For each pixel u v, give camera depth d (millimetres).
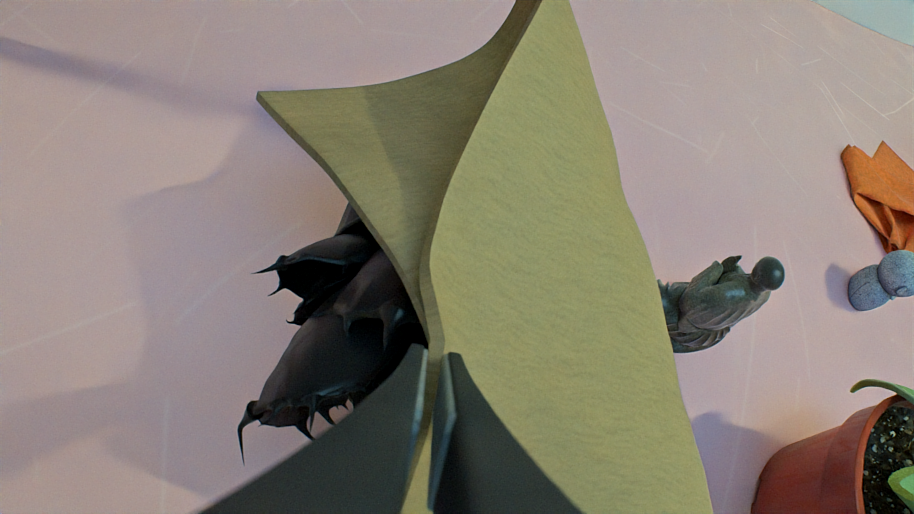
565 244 167
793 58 561
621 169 392
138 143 324
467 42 424
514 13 259
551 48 179
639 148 406
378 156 181
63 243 280
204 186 320
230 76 365
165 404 255
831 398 337
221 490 242
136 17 380
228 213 315
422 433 116
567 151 176
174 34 377
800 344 354
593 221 173
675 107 442
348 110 208
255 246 309
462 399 85
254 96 360
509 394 150
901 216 461
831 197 446
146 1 392
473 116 239
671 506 132
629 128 415
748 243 387
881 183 445
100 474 227
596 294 165
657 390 155
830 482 216
